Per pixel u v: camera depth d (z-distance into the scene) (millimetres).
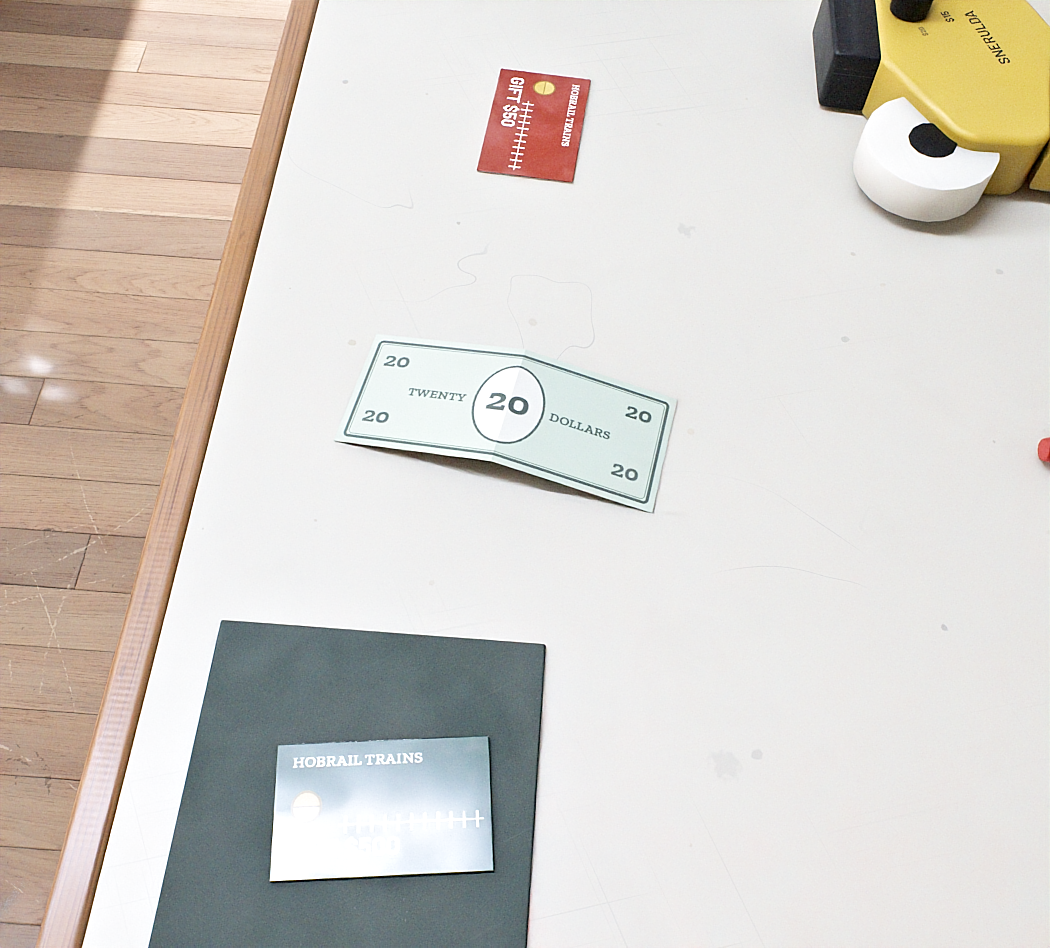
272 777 447
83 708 1403
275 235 594
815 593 498
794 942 424
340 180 615
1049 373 563
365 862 430
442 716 461
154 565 495
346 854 431
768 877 436
